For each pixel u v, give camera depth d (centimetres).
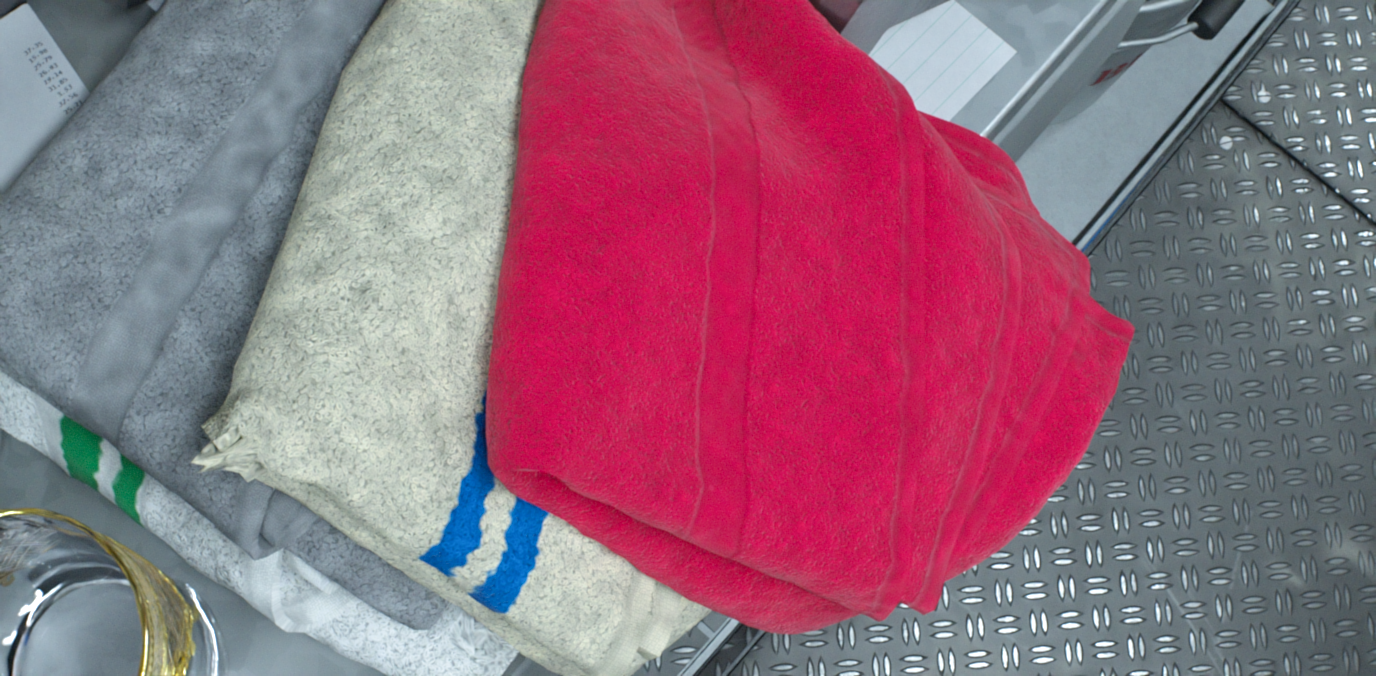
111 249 48.7
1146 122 120.7
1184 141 153.1
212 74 50.6
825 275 49.7
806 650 139.0
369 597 48.7
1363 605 140.6
